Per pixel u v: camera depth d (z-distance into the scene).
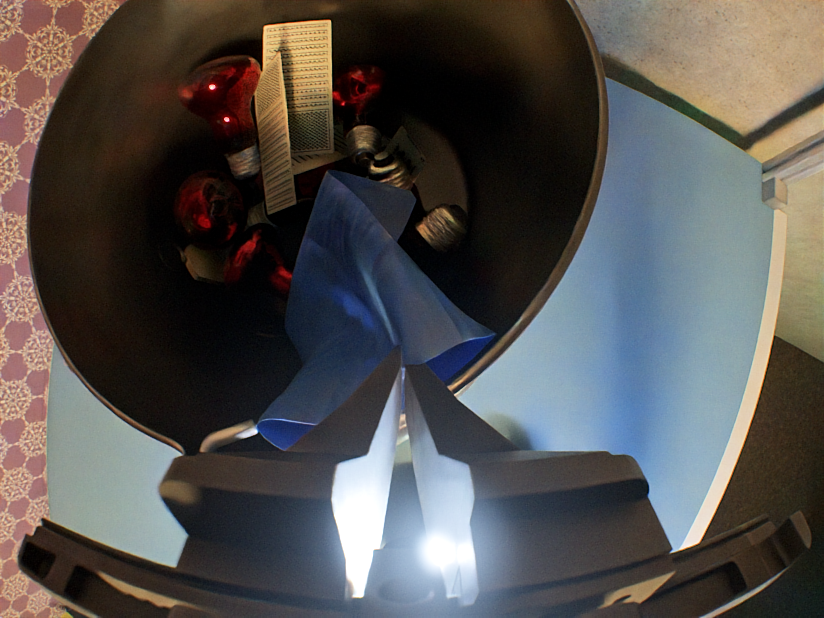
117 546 0.372
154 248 0.262
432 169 0.363
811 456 1.122
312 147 0.291
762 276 0.338
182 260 0.282
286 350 0.303
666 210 0.350
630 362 0.346
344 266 0.200
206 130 0.301
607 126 0.132
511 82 0.216
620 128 0.357
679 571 0.051
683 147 0.352
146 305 0.229
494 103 0.250
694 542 0.331
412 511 0.353
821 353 1.050
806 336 0.980
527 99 0.204
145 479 0.372
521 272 0.170
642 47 0.346
